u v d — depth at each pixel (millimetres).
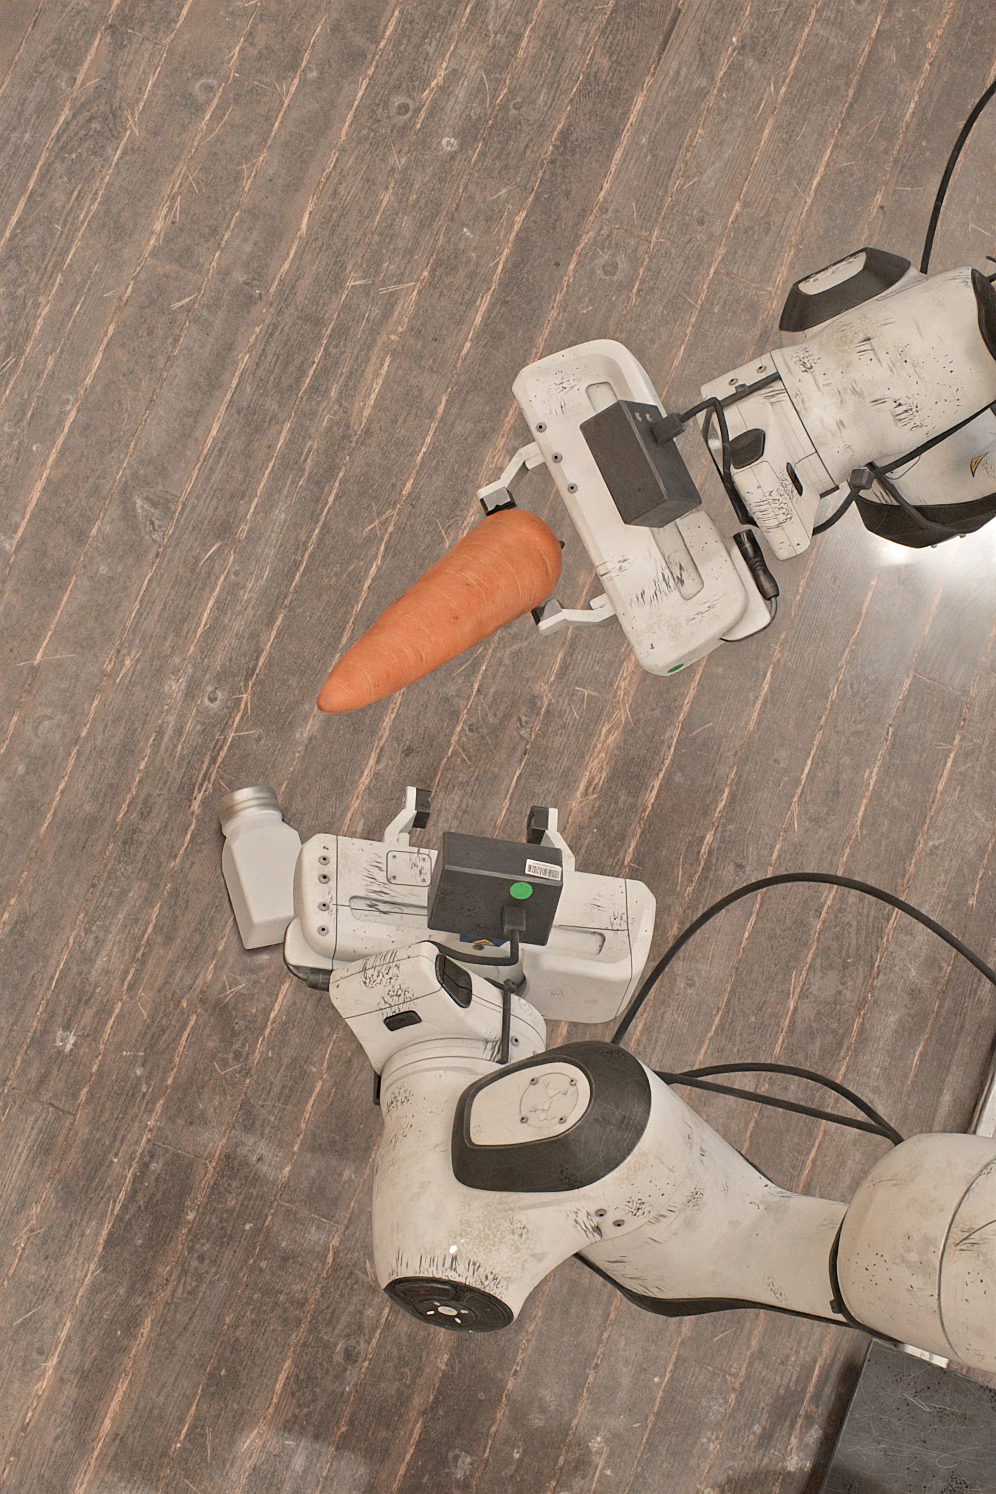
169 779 2738
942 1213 2001
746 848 2798
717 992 2760
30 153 2870
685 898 2778
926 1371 2662
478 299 2896
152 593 2779
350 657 2343
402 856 2333
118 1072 2667
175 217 2874
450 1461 2623
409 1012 2241
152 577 2783
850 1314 2109
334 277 2881
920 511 2526
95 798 2725
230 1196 2654
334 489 2829
